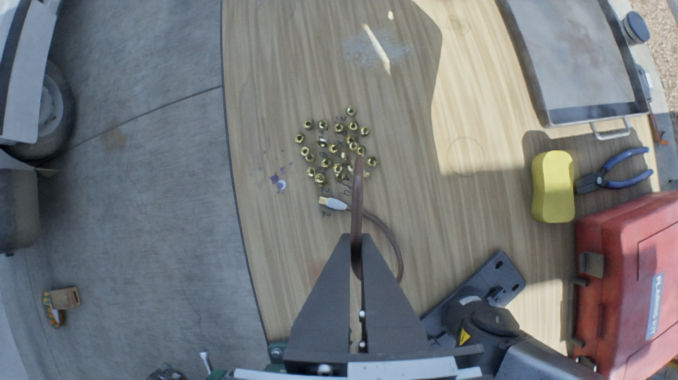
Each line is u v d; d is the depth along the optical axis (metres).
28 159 0.903
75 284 1.197
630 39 0.934
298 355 0.090
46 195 1.234
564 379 0.138
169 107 1.169
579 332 0.315
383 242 0.357
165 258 1.150
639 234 0.233
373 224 0.359
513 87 0.351
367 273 0.141
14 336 1.279
